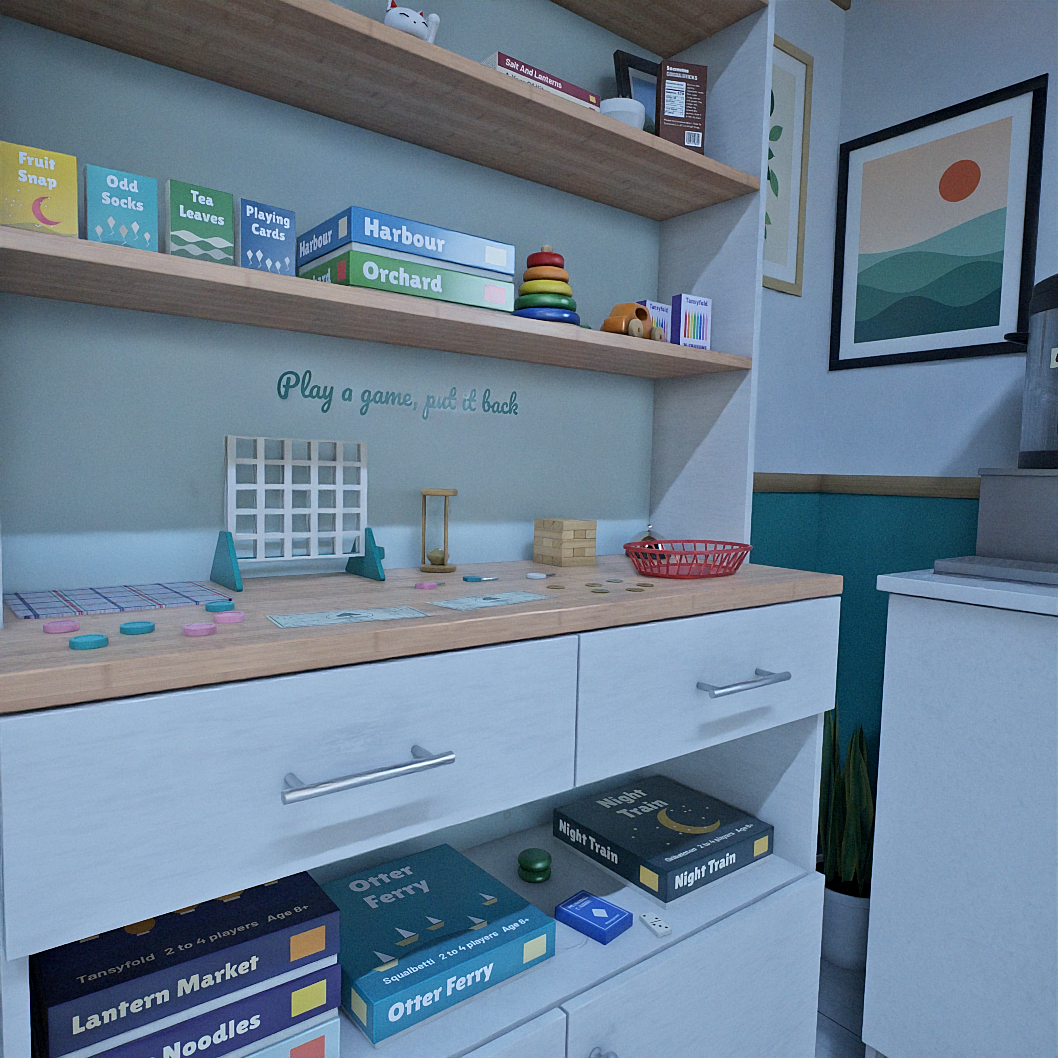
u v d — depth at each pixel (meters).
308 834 0.713
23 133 0.875
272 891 0.854
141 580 0.985
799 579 1.190
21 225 0.743
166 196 0.828
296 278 0.848
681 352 1.233
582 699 0.912
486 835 1.356
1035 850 1.115
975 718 1.174
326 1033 0.822
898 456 1.791
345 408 1.136
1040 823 1.109
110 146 0.928
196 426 1.011
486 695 0.826
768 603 1.132
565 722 0.899
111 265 0.740
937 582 1.196
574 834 1.315
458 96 1.015
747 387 1.354
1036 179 1.550
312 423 1.107
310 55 0.923
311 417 1.105
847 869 1.730
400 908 1.041
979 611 1.165
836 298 1.894
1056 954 1.098
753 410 1.357
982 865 1.172
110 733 0.605
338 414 1.130
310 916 0.809
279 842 0.697
